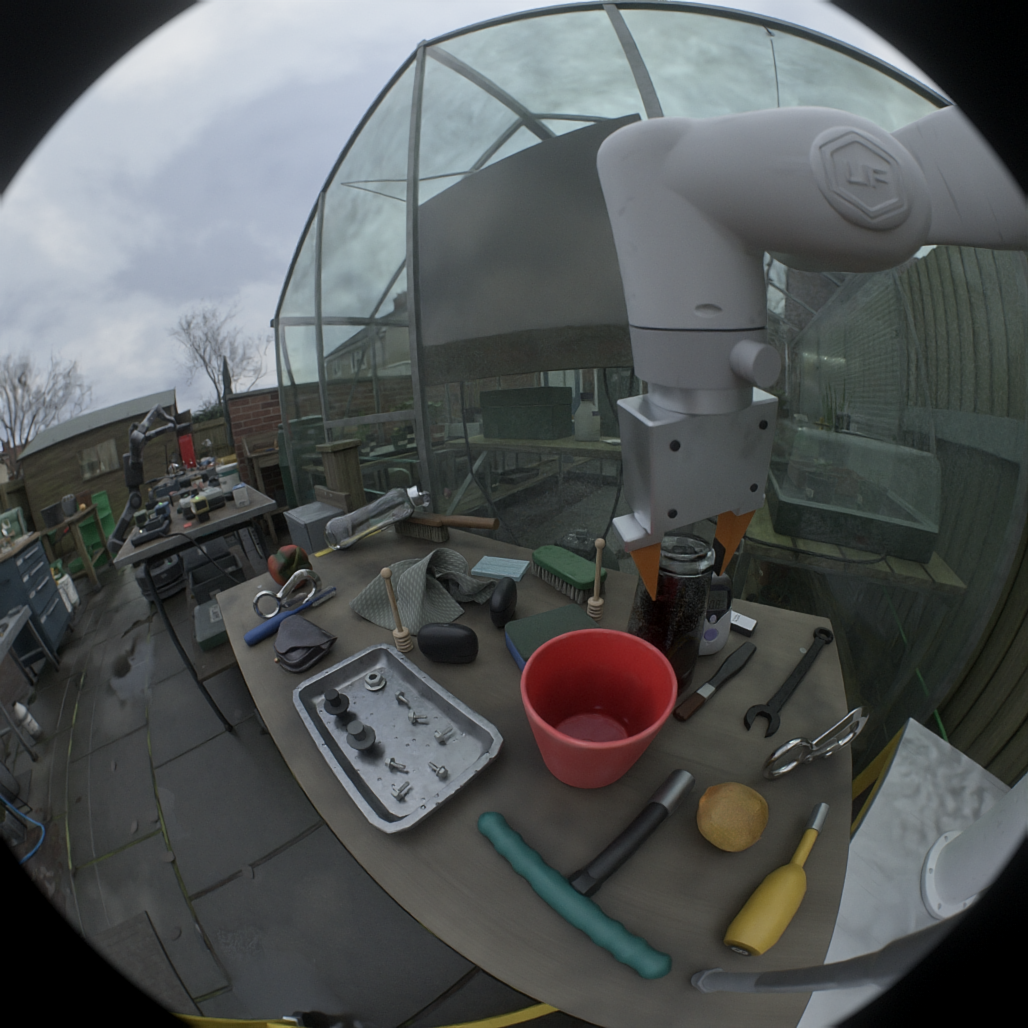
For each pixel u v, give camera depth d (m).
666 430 0.152
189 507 0.816
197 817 0.453
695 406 0.144
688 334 0.119
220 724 0.850
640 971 0.053
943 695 0.200
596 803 0.186
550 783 0.207
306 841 0.533
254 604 0.391
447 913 0.107
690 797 0.173
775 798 0.146
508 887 0.127
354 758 0.221
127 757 0.496
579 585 0.432
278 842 0.499
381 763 0.220
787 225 0.064
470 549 0.630
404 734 0.252
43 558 0.774
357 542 0.686
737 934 0.054
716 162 0.062
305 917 0.306
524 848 0.145
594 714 0.262
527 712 0.184
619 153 0.081
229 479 1.081
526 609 0.440
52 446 1.902
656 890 0.111
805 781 0.147
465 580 0.438
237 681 1.094
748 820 0.117
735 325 0.109
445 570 0.461
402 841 0.157
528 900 0.117
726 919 0.073
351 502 0.752
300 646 0.327
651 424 0.150
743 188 0.064
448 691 0.308
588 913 0.096
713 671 0.295
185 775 0.576
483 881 0.132
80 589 1.526
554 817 0.179
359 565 0.582
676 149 0.067
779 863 0.095
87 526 1.915
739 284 0.098
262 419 2.765
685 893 0.102
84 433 2.491
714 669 0.297
